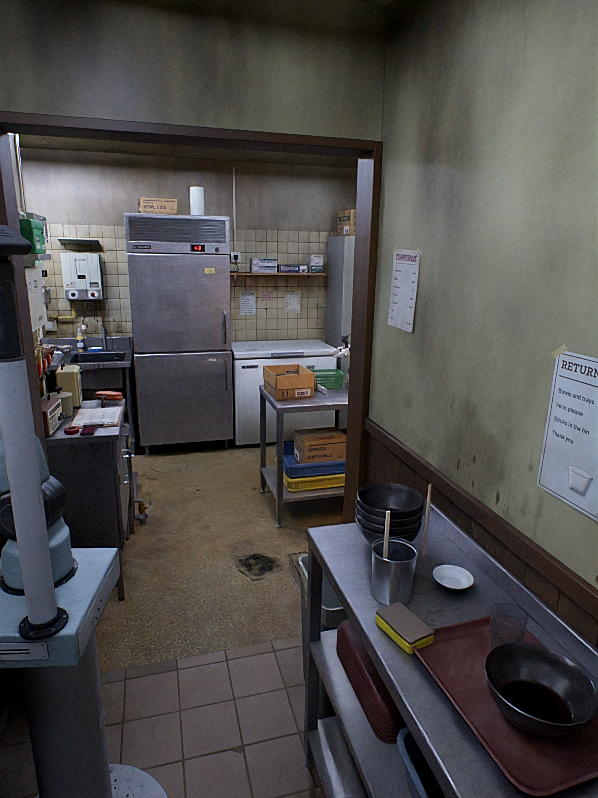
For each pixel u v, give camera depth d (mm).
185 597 2524
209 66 1567
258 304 4807
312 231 4769
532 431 1126
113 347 4529
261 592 2570
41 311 2526
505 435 1215
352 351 2048
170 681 2027
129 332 4566
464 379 1365
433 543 1426
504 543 1211
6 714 1872
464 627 1084
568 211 996
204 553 2897
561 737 809
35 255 2220
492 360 1246
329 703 1788
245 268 4692
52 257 4254
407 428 1696
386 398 1839
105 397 2657
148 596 2527
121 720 1855
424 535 1349
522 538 1153
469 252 1312
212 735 1803
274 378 3084
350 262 4436
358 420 2027
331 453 3300
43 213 4155
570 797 758
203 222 3923
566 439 1027
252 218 4596
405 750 1097
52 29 1441
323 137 1694
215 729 1826
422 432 1600
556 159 1017
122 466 2564
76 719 1223
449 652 1027
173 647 2202
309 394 3159
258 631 2304
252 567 2773
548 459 1077
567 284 1008
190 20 1523
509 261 1167
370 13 1649
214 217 3877
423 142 1498
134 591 2562
